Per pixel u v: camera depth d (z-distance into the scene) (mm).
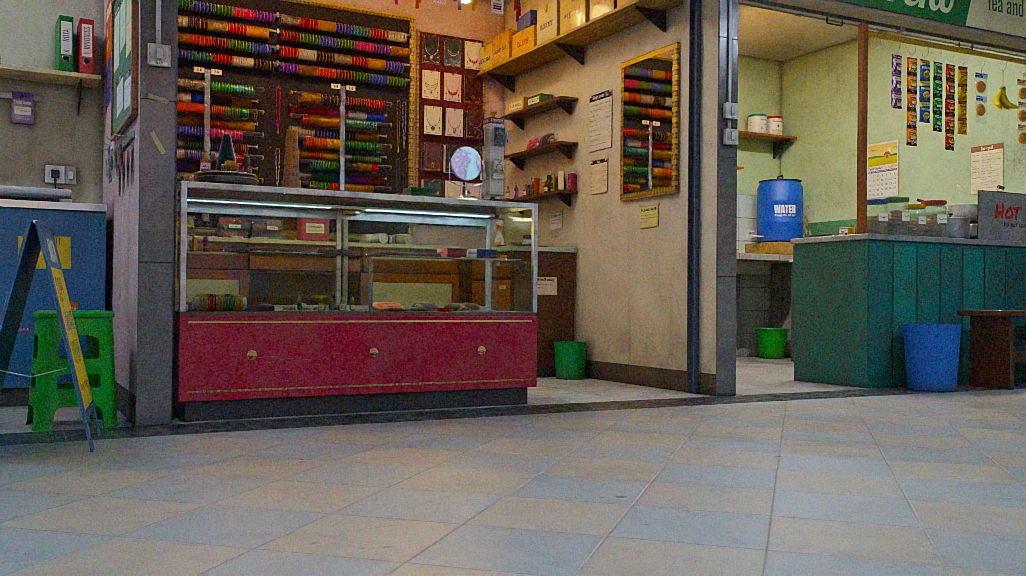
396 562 1718
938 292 5591
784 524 2043
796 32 7560
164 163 3550
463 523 2019
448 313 4119
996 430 3614
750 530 1985
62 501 2221
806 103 8203
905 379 5467
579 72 5952
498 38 6451
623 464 2762
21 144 4597
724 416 3941
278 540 1870
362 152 6319
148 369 3518
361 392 3932
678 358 5043
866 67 5375
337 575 1637
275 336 3769
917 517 2130
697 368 4894
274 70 6052
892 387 5391
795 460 2868
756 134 8038
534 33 6019
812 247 5691
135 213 3603
